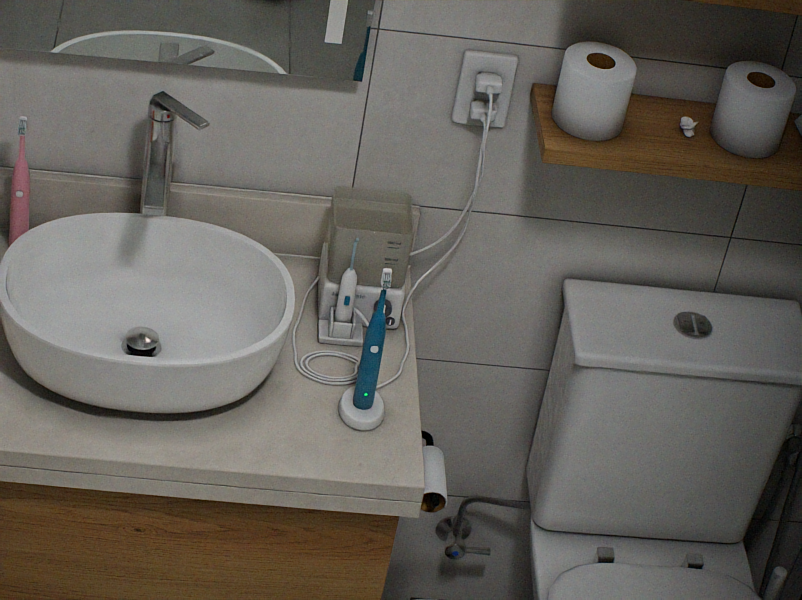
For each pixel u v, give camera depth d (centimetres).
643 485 300.5
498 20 269.1
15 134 283.9
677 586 294.5
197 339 274.0
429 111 279.2
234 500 260.4
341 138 282.7
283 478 257.5
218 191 288.0
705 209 288.7
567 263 296.2
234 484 258.5
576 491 301.7
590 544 307.1
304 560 271.1
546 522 306.8
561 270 297.1
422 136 282.1
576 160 263.4
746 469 297.7
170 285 280.7
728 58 271.5
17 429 259.0
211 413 265.2
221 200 287.9
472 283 299.2
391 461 261.2
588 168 284.7
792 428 316.2
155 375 253.9
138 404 258.5
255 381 261.8
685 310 292.9
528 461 316.4
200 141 283.8
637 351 284.1
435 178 286.8
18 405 262.7
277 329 260.0
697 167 263.4
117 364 252.7
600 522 306.2
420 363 309.9
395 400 270.9
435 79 275.7
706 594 293.7
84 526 268.0
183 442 260.2
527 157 283.8
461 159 284.4
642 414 290.6
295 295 286.8
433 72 275.0
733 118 263.4
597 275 297.5
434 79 275.7
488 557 338.3
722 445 294.4
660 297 294.8
